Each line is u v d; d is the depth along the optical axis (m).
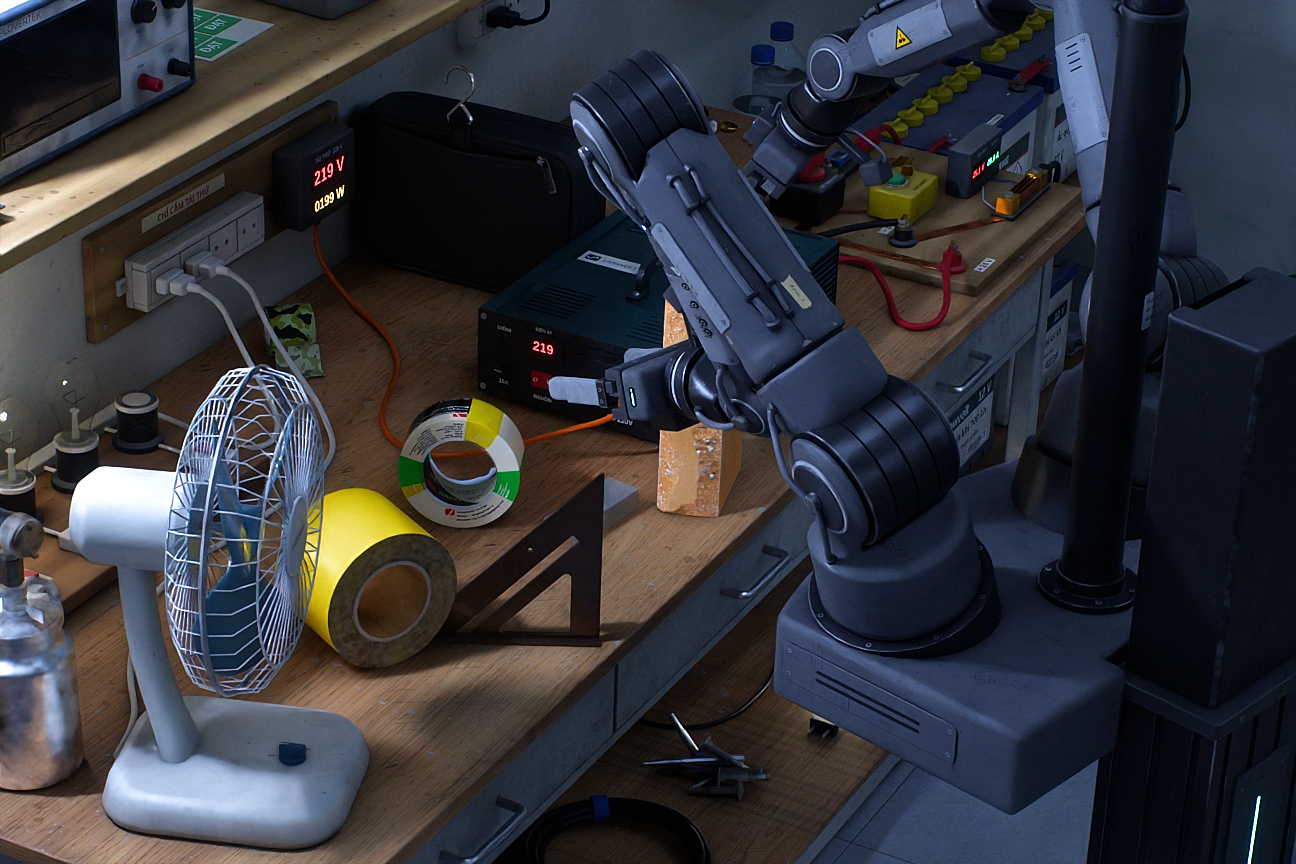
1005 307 3.915
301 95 3.021
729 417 2.798
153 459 3.256
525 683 2.962
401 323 3.623
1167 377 2.532
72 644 2.765
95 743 2.848
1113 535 2.703
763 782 3.861
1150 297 2.606
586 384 2.891
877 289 3.750
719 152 2.586
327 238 3.733
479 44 3.875
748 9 4.619
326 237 3.731
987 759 2.576
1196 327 2.496
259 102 2.983
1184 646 2.612
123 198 2.804
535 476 3.316
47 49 2.788
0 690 2.727
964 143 3.954
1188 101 5.075
